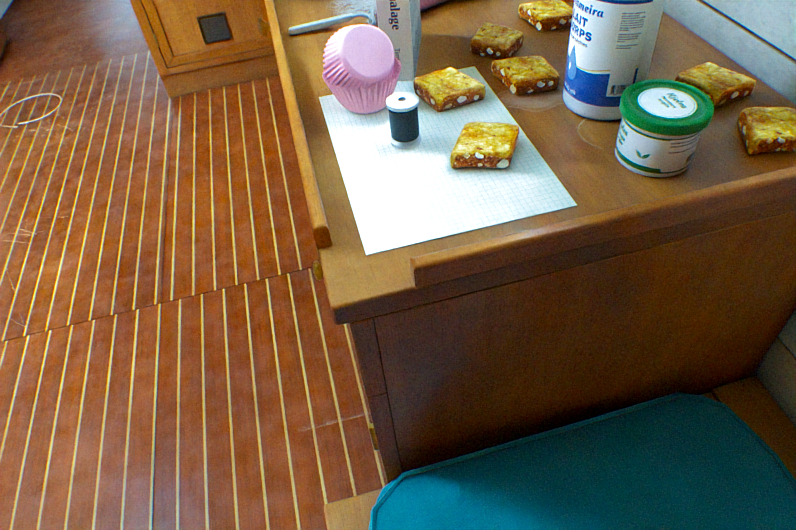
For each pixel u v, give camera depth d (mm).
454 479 550
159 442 1164
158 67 2060
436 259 385
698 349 577
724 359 611
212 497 1076
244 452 1136
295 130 506
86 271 1533
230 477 1102
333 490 1069
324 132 536
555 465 550
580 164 474
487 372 500
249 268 1491
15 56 2571
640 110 433
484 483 544
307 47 663
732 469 530
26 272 1549
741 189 412
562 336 490
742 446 546
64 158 1929
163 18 1950
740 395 641
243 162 1821
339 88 522
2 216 1735
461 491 540
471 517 522
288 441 1146
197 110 2071
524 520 514
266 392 1229
